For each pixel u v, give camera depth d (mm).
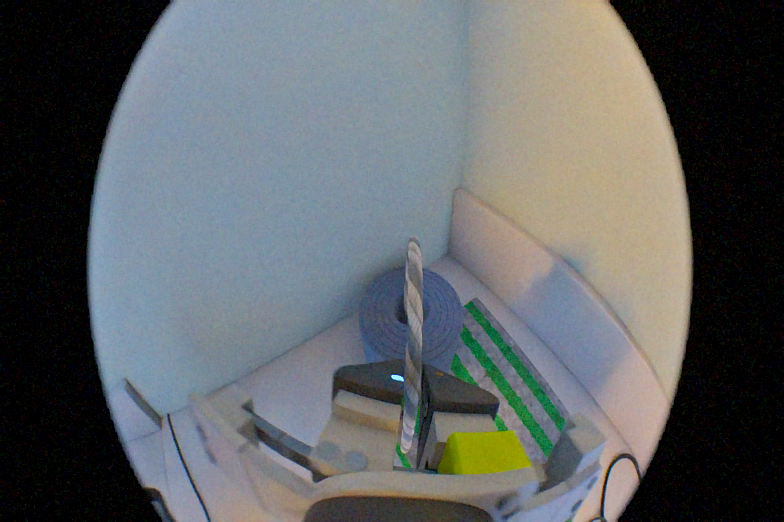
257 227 161
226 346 178
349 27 123
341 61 138
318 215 197
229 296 164
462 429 53
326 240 215
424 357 178
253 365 214
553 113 144
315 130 157
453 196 316
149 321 90
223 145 110
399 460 159
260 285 185
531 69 142
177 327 123
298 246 197
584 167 133
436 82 202
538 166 190
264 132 130
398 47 157
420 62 178
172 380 125
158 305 99
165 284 103
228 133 108
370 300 226
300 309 230
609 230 121
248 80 99
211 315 154
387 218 254
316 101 145
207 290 143
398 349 185
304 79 128
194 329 141
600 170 114
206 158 103
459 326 199
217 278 148
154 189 70
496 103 206
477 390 72
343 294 263
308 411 191
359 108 171
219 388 186
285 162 154
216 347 168
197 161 97
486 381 204
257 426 55
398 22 141
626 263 103
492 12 137
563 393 171
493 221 261
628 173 77
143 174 54
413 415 116
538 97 152
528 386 189
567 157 150
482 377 208
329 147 173
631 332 97
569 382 177
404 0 127
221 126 101
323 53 125
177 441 101
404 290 225
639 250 81
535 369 201
